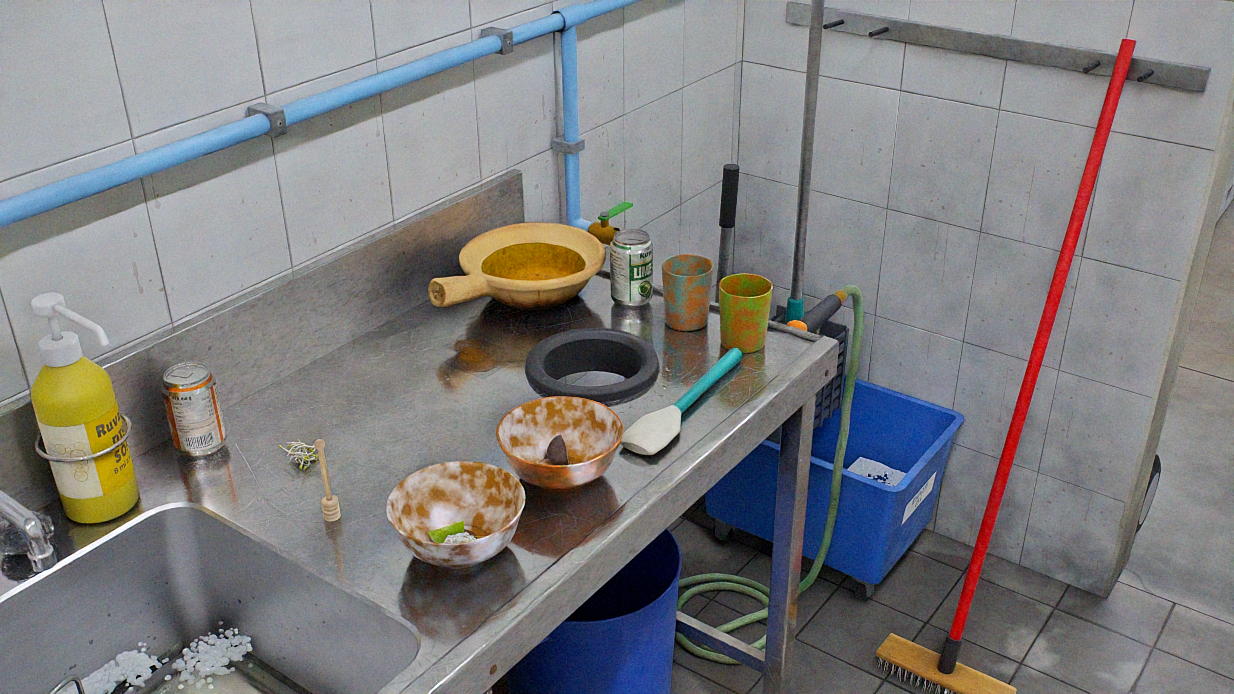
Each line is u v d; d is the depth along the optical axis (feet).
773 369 5.668
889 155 8.023
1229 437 10.144
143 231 4.902
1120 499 8.045
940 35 7.423
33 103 4.372
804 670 7.865
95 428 4.515
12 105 4.311
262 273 5.469
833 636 8.138
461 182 6.389
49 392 4.418
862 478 7.720
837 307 6.444
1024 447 8.320
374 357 5.799
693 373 5.643
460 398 5.471
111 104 4.623
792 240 8.767
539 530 4.639
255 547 4.642
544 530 4.639
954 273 8.094
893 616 8.304
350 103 5.412
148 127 4.780
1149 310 7.403
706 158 8.395
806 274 8.815
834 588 8.560
